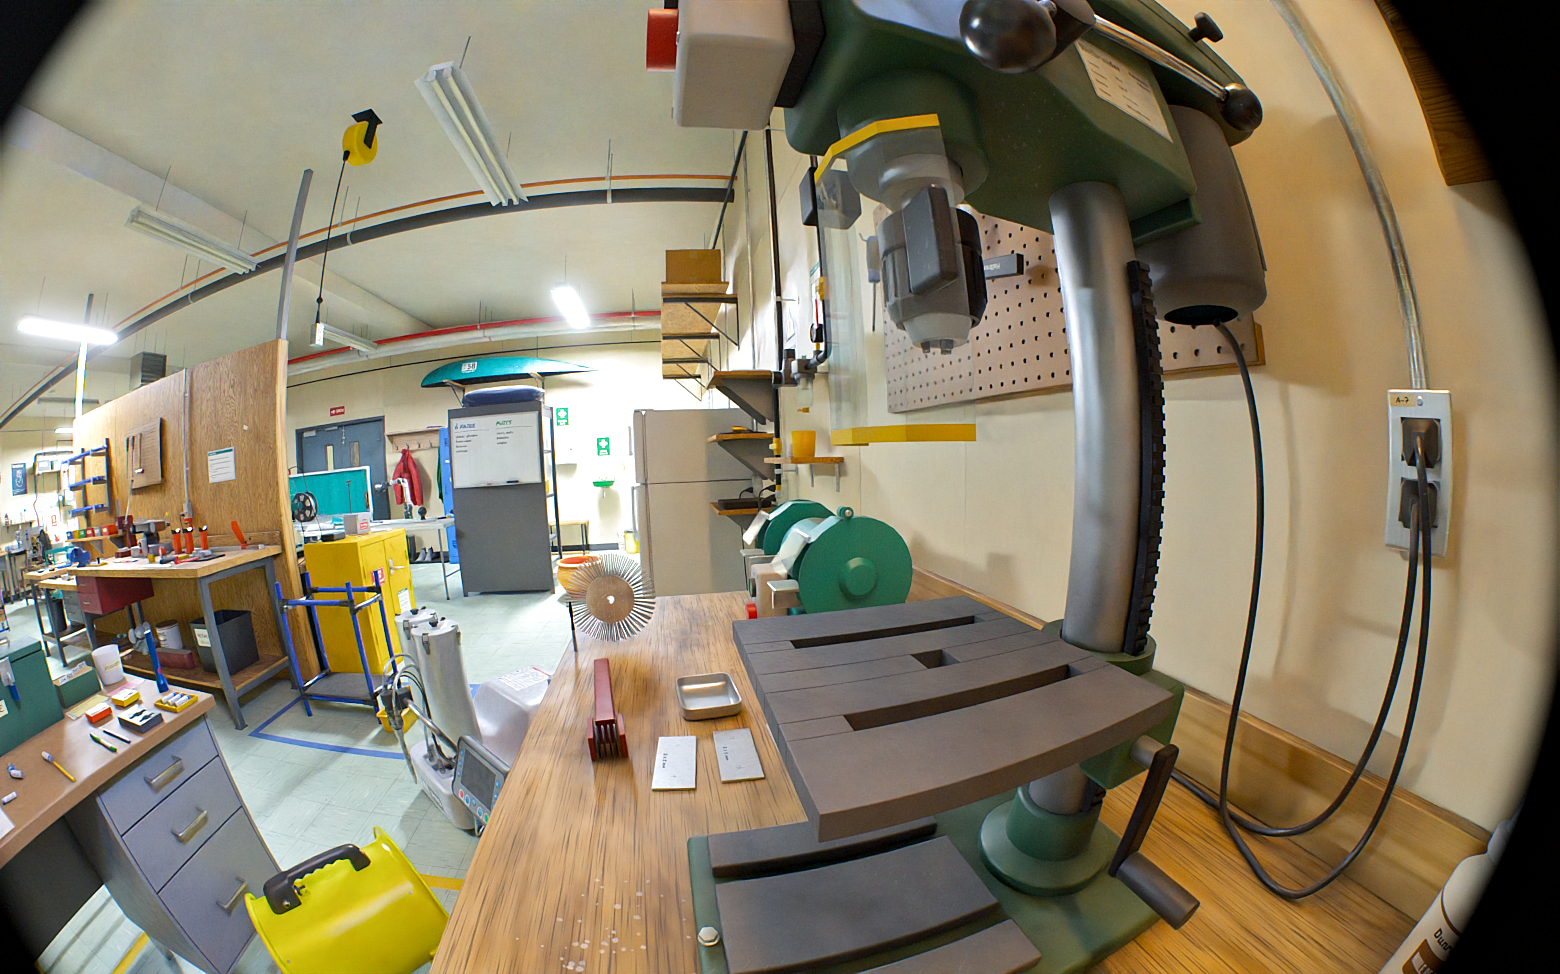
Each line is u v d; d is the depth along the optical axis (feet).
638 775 1.372
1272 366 0.742
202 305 8.811
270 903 1.447
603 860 0.995
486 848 0.981
